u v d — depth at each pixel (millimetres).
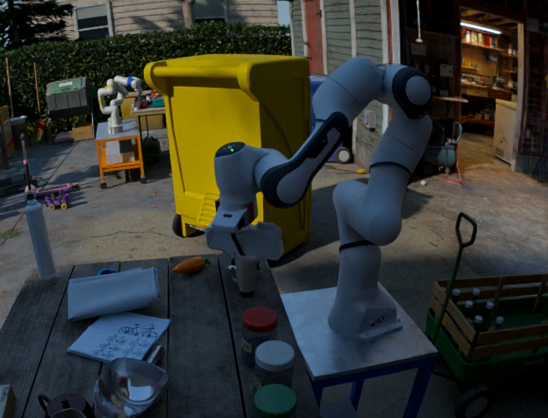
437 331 1687
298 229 3137
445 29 3763
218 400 916
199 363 1018
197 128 2851
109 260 3290
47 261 1339
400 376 1989
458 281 1783
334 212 3665
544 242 2939
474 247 2965
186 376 987
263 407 731
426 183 4200
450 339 1808
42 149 6749
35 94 7352
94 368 1040
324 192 4077
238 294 1237
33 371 1050
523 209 3542
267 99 2415
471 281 1778
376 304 1154
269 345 862
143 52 6942
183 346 1075
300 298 1377
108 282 1199
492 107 6288
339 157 4770
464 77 6220
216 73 2387
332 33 4725
